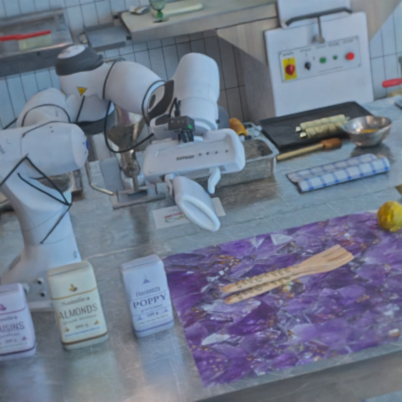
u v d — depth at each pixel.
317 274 2.073
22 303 1.914
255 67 4.934
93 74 2.287
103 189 2.603
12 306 1.908
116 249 2.365
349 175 2.520
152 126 1.921
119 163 2.738
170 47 5.241
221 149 1.851
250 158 2.758
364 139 2.689
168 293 1.947
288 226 2.328
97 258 2.334
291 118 3.054
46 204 2.079
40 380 1.861
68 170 2.056
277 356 1.800
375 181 2.497
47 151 2.020
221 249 2.264
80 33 4.818
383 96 5.575
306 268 2.058
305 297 1.989
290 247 2.215
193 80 1.929
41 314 2.112
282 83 4.649
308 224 2.314
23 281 2.130
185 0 4.997
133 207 2.598
